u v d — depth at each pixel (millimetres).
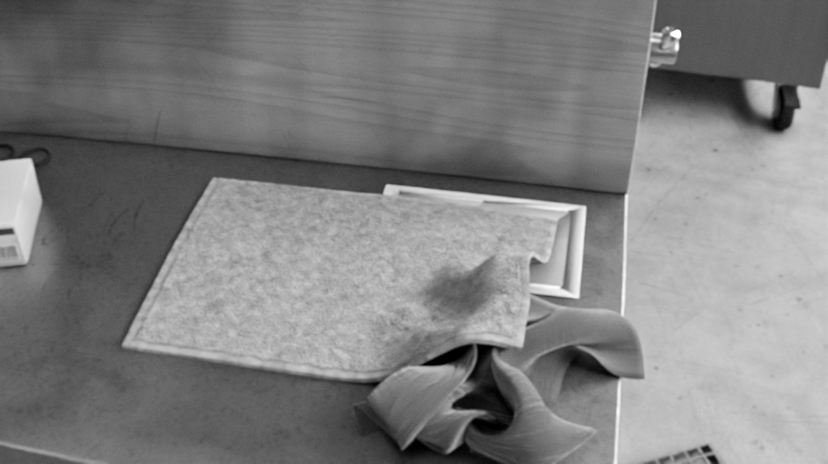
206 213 943
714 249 2325
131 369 792
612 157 949
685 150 2644
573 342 781
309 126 990
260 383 783
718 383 1995
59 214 949
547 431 698
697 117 2773
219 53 955
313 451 731
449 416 703
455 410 731
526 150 962
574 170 966
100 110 1023
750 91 2891
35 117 1044
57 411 756
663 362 2044
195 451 729
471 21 888
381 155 996
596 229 932
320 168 1006
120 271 885
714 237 2360
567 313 781
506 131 953
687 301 2187
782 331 2109
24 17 966
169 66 974
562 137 946
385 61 930
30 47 988
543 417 700
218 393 774
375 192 975
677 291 2213
